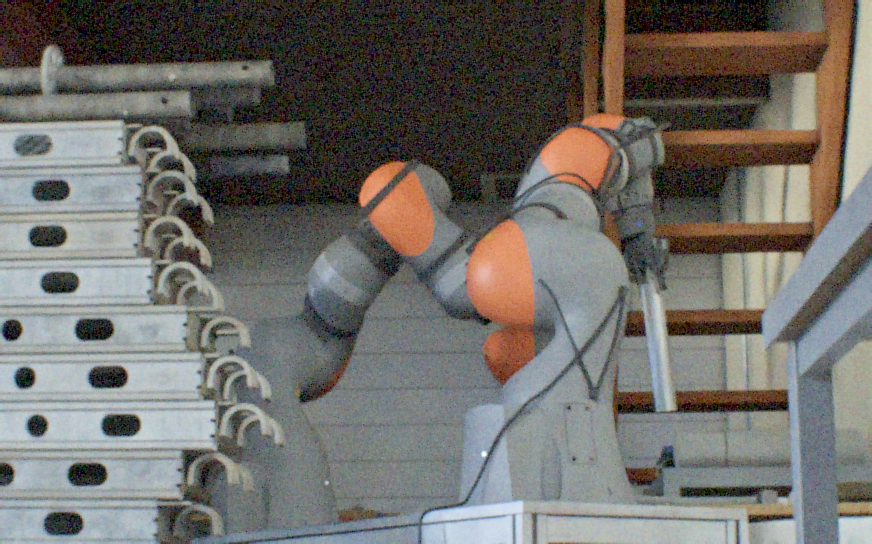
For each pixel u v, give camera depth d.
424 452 7.097
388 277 3.131
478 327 7.199
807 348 1.605
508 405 2.374
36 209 2.375
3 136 2.404
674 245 4.629
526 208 2.568
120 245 2.358
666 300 7.172
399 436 7.119
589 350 2.363
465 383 7.150
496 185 7.064
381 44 5.341
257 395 3.120
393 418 7.137
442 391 7.149
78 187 2.382
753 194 6.132
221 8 5.020
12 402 2.318
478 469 2.330
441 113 6.065
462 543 2.238
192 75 2.886
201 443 2.286
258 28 5.191
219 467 2.435
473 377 7.153
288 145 3.016
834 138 4.269
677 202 7.262
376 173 3.020
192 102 2.866
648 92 5.672
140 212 2.392
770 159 4.516
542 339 2.931
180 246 2.537
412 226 2.977
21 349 2.331
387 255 3.109
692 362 7.107
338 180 6.976
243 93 2.977
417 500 7.055
